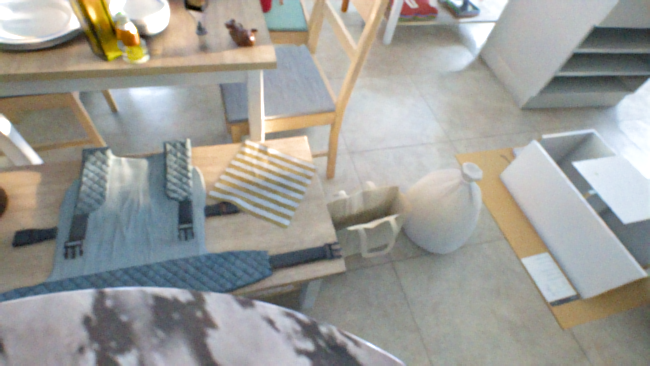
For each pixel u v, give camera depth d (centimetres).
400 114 193.4
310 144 171.0
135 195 90.6
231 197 93.6
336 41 230.9
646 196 137.8
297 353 46.5
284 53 137.9
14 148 93.3
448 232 126.6
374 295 128.5
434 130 188.8
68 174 92.8
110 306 47.2
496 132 194.3
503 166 177.8
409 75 217.5
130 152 154.4
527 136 195.5
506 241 150.5
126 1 85.8
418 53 234.6
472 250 145.6
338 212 124.3
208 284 79.1
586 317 133.1
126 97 174.9
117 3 83.8
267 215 92.6
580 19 169.2
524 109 210.8
